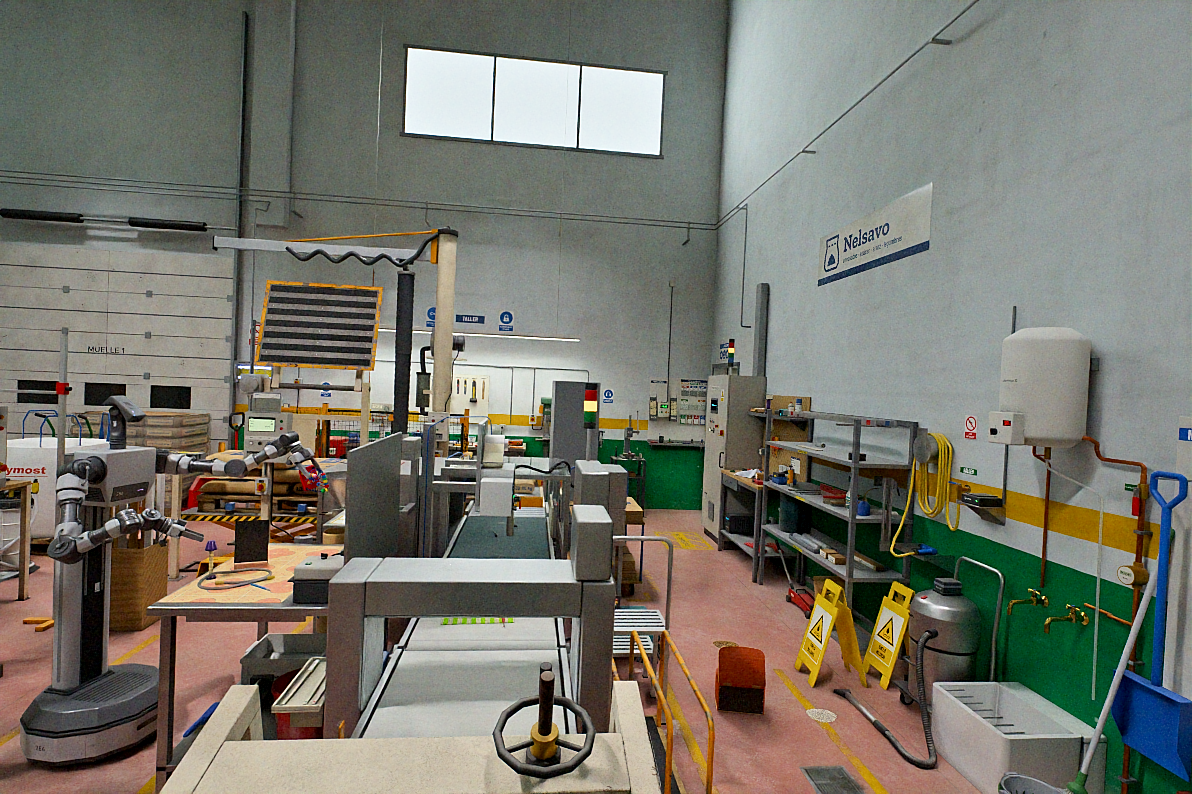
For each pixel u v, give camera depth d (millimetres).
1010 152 3397
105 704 2714
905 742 3141
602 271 8735
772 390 6618
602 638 2020
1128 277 2689
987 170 3567
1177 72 2518
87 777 2601
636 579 5145
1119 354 2716
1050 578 3023
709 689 3606
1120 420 2698
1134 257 2666
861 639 4443
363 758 1030
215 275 8095
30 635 3918
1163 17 2585
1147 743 2402
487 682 2160
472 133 8475
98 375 7963
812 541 4892
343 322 6535
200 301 8081
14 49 7822
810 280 5812
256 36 7993
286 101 8054
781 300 6478
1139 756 2554
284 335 6423
